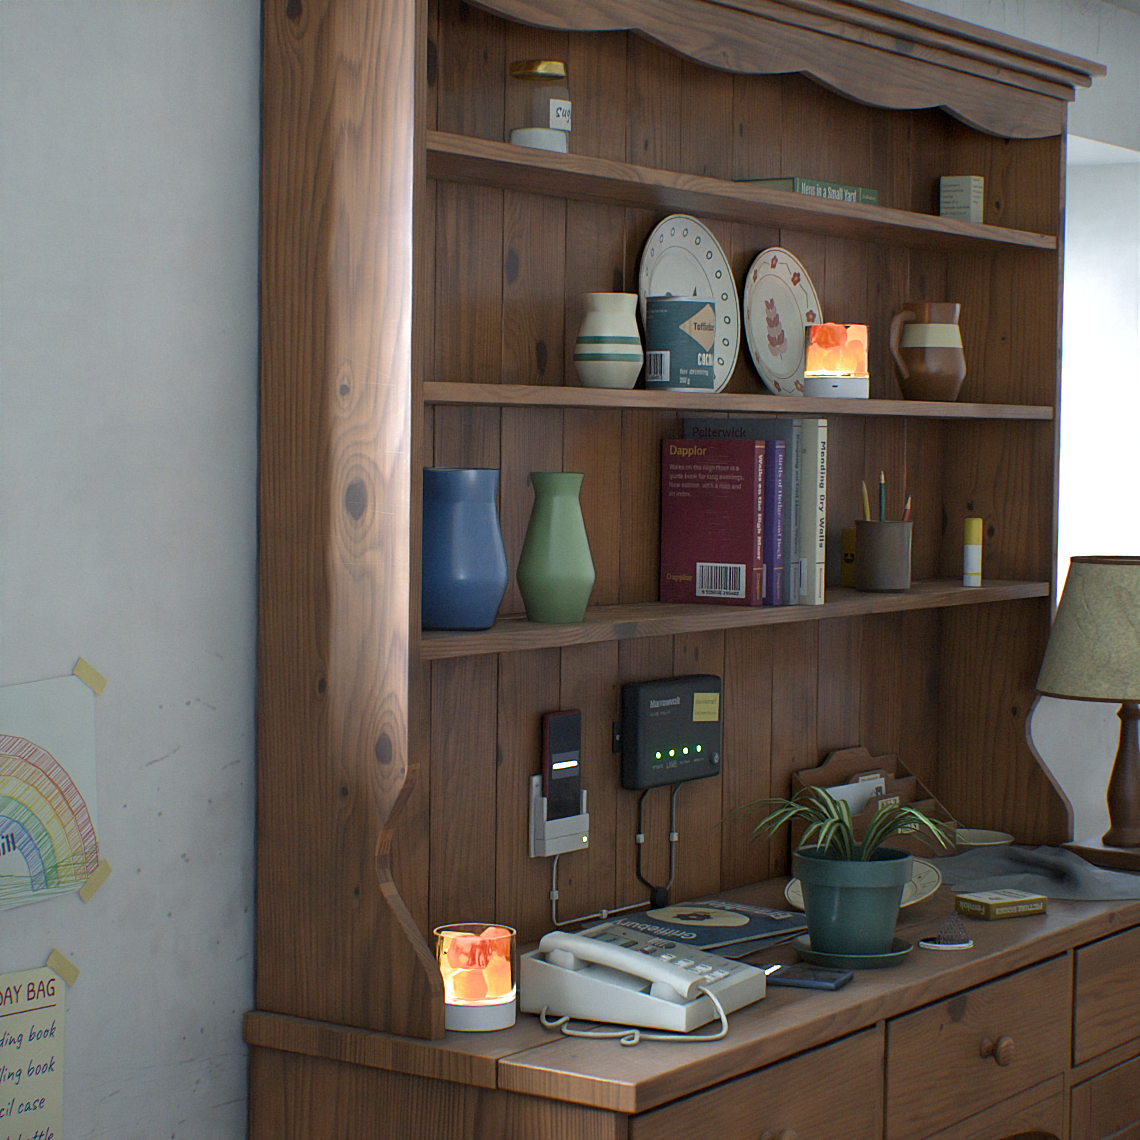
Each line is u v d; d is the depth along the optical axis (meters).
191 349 2.662
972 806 3.991
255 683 2.763
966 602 3.677
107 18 2.545
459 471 2.762
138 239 2.592
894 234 3.628
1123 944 3.498
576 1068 2.514
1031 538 3.922
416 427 2.617
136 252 2.591
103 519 2.567
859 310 3.757
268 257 2.705
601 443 3.221
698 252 3.366
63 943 2.544
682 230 3.330
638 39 3.254
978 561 3.756
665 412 3.339
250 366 2.737
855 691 3.791
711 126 3.405
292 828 2.713
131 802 2.615
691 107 3.363
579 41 3.148
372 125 2.624
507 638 2.767
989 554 3.962
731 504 3.263
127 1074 2.625
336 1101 2.679
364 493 2.645
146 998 2.643
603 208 3.204
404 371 2.611
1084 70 3.832
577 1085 2.496
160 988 2.660
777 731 3.608
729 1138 2.657
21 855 2.489
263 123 2.739
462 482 2.769
